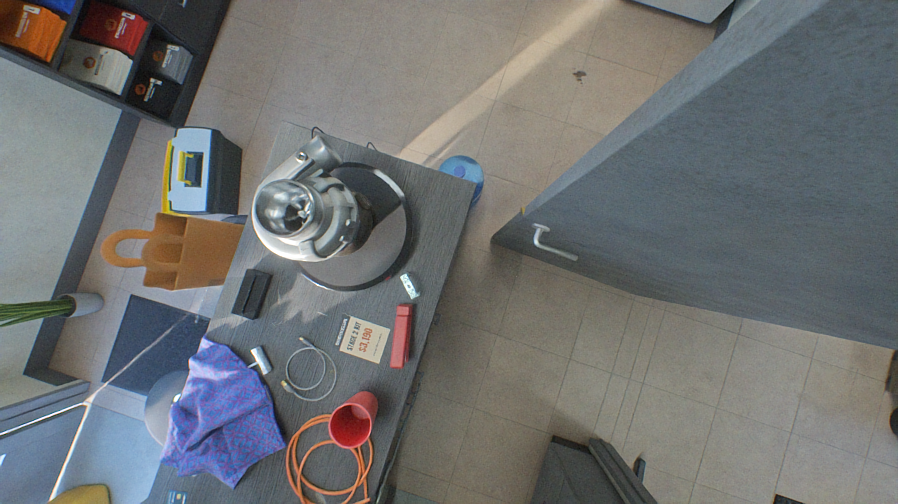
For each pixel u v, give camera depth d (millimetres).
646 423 1723
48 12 1170
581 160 395
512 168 1785
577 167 402
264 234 508
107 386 1751
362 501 728
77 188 1634
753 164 231
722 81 170
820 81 150
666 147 250
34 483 1610
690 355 1736
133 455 1735
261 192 468
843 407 1720
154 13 1456
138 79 1621
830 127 174
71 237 1675
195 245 914
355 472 748
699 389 1729
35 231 1530
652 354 1738
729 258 474
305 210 528
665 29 1812
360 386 756
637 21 1815
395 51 1817
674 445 1717
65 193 1593
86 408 1731
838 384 1725
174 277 964
